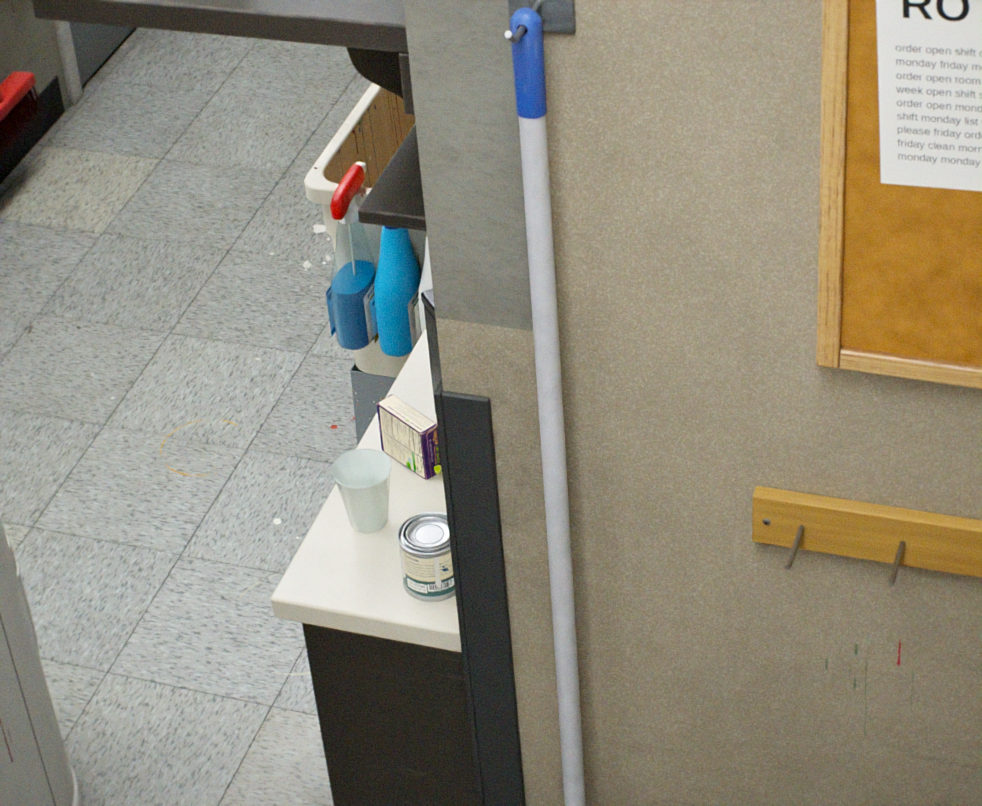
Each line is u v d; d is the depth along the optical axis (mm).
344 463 2600
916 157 1872
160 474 4134
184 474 4128
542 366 2086
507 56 1962
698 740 2415
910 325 1979
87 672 3727
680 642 2333
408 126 3673
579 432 2201
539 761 2521
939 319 1965
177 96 5255
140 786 3511
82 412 4302
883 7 1797
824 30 1820
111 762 3557
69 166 5037
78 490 4113
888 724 2309
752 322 2052
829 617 2244
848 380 2056
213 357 4414
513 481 2270
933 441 2067
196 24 2075
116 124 5172
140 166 5013
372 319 3340
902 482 2108
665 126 1954
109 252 4742
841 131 1873
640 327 2098
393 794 2679
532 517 2292
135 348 4457
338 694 2597
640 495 2226
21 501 4099
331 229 3372
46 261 4733
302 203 4839
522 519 2298
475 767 2551
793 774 2401
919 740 2308
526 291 2116
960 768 2314
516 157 2025
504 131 2012
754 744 2391
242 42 5443
